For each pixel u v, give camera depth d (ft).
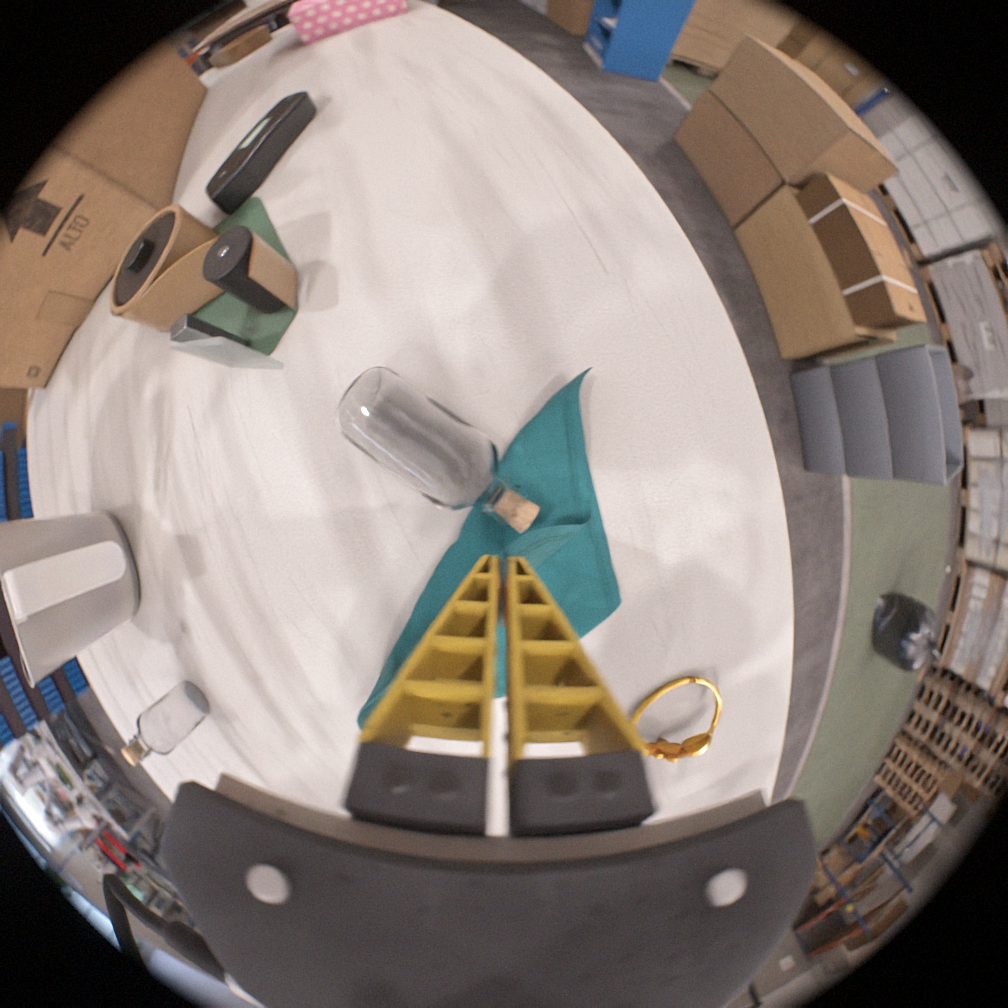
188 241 0.367
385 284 0.534
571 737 0.220
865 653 3.877
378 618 0.616
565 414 0.514
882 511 3.492
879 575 3.650
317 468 0.578
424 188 0.501
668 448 0.579
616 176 0.495
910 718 4.461
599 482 0.586
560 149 0.484
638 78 2.392
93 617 0.411
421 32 0.345
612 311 0.545
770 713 0.674
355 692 0.640
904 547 3.600
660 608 0.619
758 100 1.005
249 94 0.359
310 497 0.585
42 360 0.384
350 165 0.482
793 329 2.789
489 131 0.474
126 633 0.635
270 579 0.606
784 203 1.889
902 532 3.556
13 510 0.730
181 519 0.588
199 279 0.422
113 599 0.492
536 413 0.570
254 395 0.557
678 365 0.558
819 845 5.708
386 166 0.487
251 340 0.534
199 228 0.385
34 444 0.530
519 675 0.206
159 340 0.525
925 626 2.561
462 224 0.518
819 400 2.829
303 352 0.548
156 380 0.540
